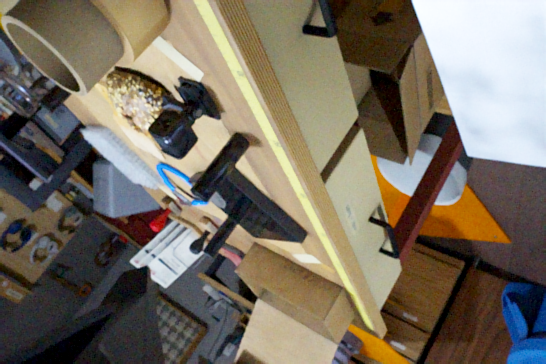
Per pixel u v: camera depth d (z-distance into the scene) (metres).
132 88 0.534
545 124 0.382
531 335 1.012
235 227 0.817
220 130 0.542
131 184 2.430
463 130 0.449
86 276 3.646
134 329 0.121
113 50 0.374
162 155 0.768
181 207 1.041
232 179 0.613
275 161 0.524
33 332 3.394
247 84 0.418
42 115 2.377
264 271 0.855
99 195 2.521
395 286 2.348
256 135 0.497
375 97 1.176
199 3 0.357
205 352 3.118
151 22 0.382
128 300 0.141
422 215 1.040
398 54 0.855
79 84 0.367
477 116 0.422
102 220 3.424
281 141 0.474
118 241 3.806
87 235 3.544
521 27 0.323
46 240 3.137
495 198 1.846
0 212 2.911
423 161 1.522
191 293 3.433
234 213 0.734
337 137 0.581
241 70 0.404
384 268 0.881
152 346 0.128
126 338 0.114
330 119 0.555
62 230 3.246
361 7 0.974
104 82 0.644
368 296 0.819
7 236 2.995
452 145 1.119
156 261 1.114
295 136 0.484
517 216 1.856
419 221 1.035
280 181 0.565
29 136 2.376
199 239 0.957
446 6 0.346
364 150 0.655
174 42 0.433
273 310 0.965
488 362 2.001
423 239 2.516
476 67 0.377
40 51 0.400
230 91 0.449
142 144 0.770
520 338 1.038
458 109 0.429
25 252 3.131
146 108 0.541
